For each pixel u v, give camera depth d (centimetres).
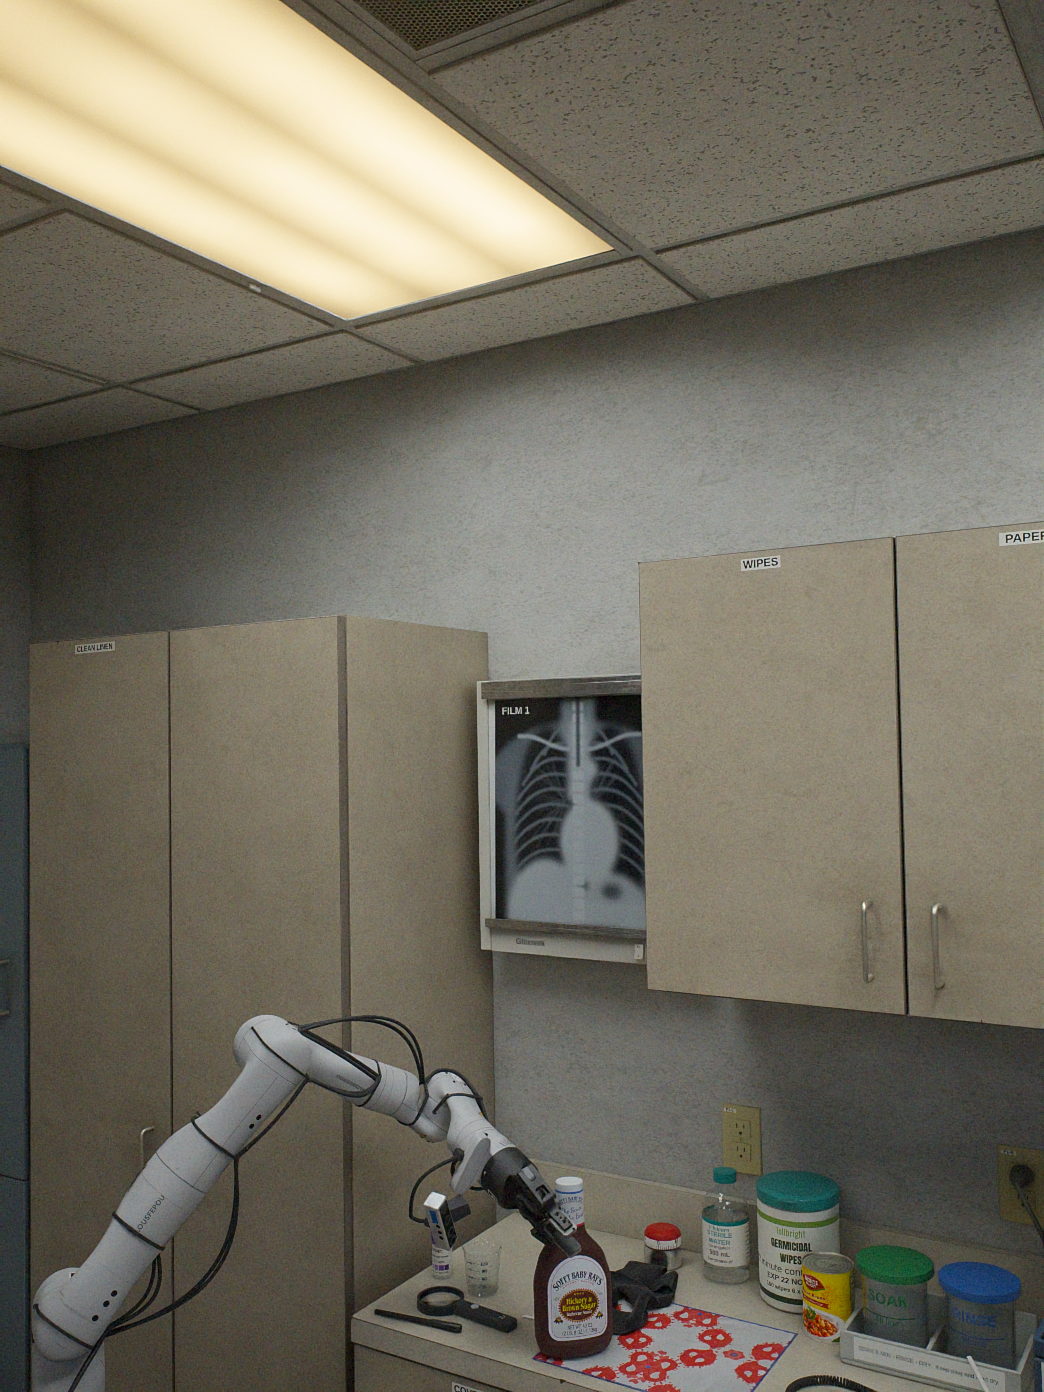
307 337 228.9
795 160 160.9
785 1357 172.7
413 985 212.3
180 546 281.9
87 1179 227.5
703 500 213.2
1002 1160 184.6
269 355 237.0
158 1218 163.0
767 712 174.7
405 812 212.0
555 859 216.3
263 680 206.7
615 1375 168.3
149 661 221.6
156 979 218.9
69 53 134.2
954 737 161.1
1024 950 156.0
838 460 200.7
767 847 174.3
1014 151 159.4
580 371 226.8
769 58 136.8
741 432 209.8
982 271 189.4
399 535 248.4
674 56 136.0
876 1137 195.1
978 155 160.4
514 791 221.5
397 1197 206.5
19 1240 237.7
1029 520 185.0
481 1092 229.3
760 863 174.8
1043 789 155.2
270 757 205.5
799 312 204.8
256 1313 204.5
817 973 170.1
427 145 156.3
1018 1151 183.5
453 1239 173.1
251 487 270.4
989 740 158.7
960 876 160.3
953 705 161.2
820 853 170.2
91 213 173.1
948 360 191.8
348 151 157.4
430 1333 181.5
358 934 200.0
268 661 206.2
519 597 232.8
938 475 192.2
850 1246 194.9
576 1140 223.8
